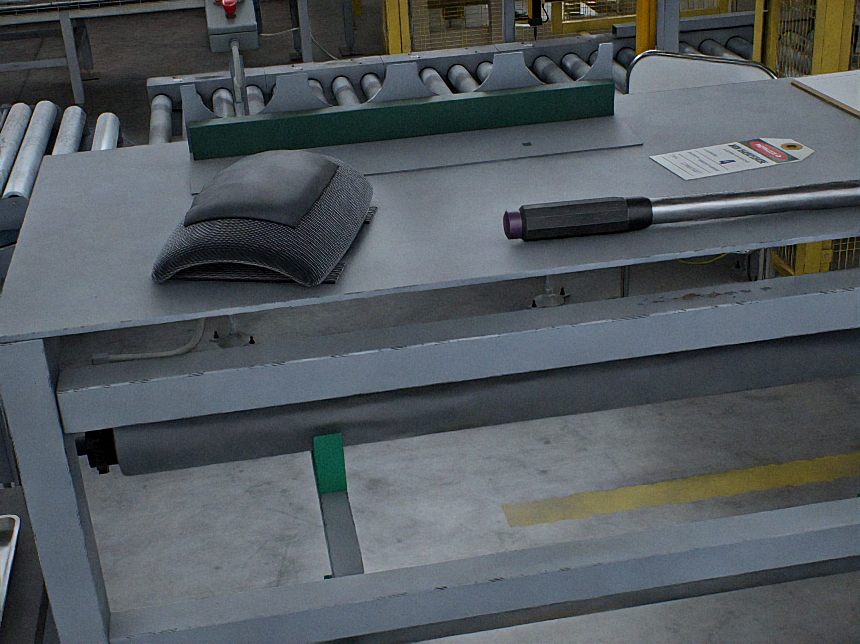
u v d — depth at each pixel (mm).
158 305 991
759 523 1200
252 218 1000
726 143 1266
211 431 1291
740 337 1080
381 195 1186
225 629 1117
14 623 1410
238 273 1031
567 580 1161
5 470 3137
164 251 1007
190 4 6292
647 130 1317
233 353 1032
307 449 1326
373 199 1177
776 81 1453
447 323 1060
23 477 1011
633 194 1152
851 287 1080
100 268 1064
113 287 1027
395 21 5862
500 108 1317
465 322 1060
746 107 1370
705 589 1497
